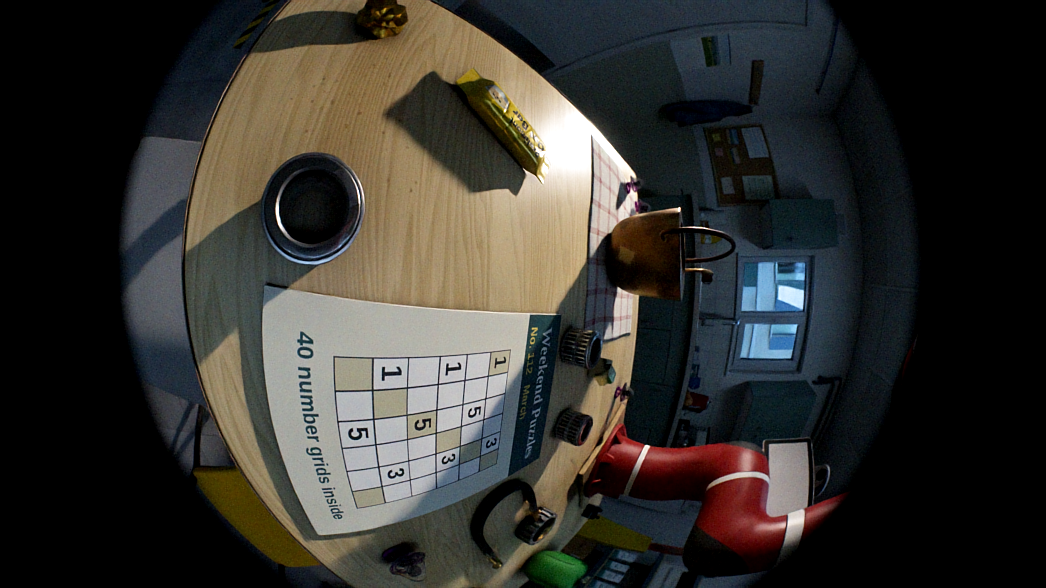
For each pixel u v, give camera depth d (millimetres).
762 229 1286
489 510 158
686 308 1293
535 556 226
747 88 982
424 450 129
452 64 155
